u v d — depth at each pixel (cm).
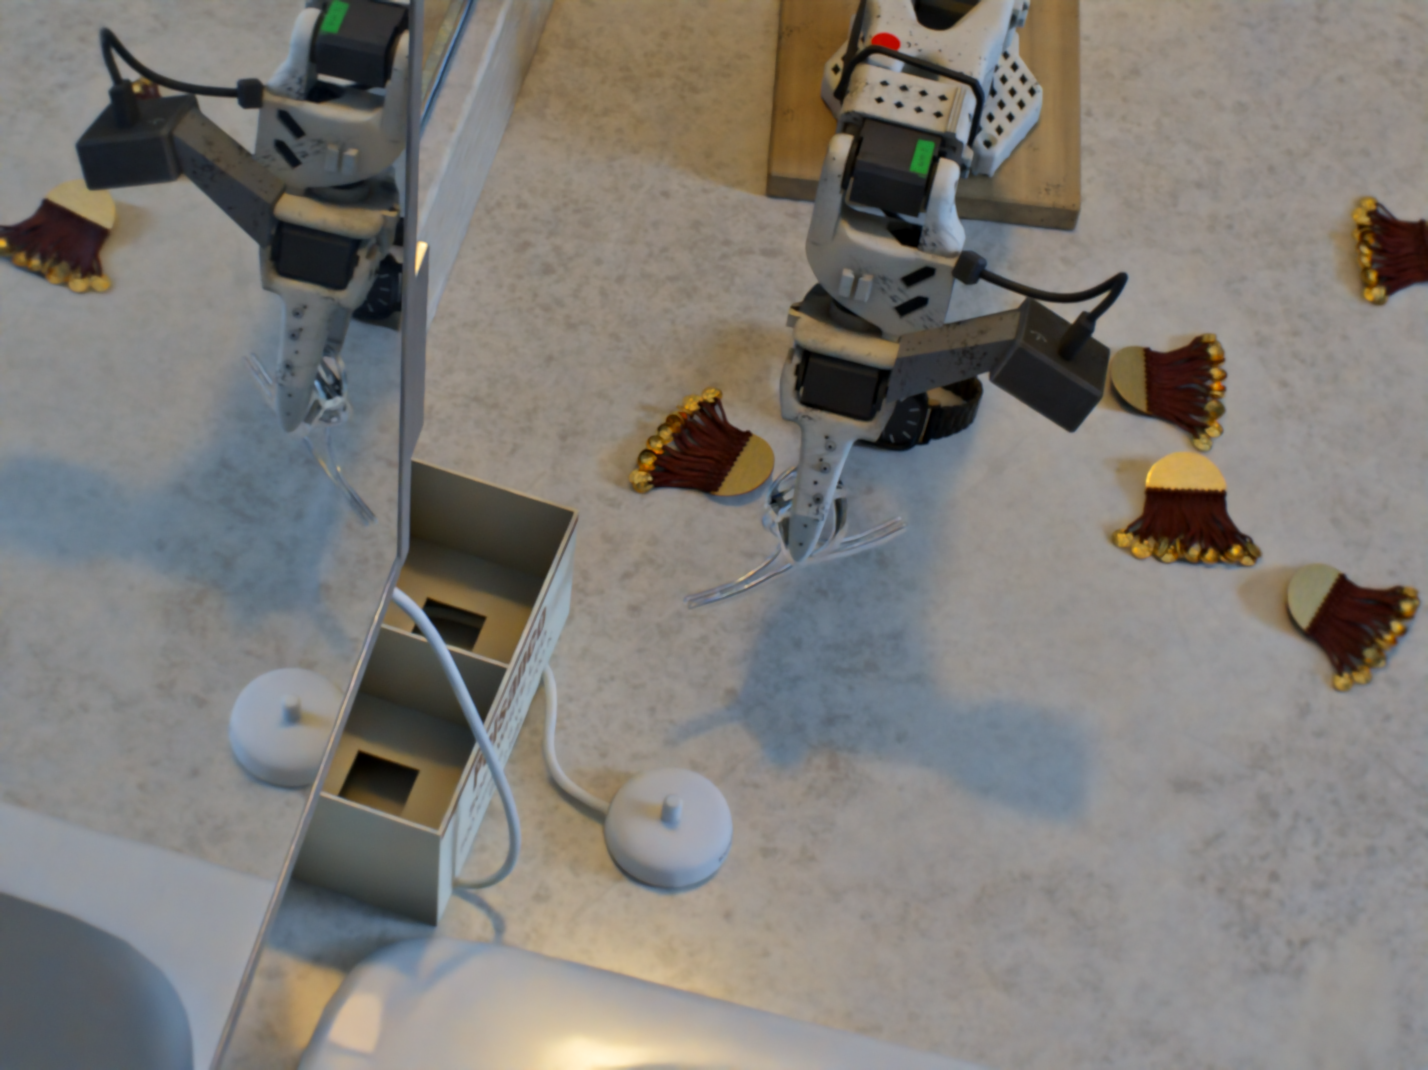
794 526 135.6
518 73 164.3
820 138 163.5
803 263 160.8
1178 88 169.8
